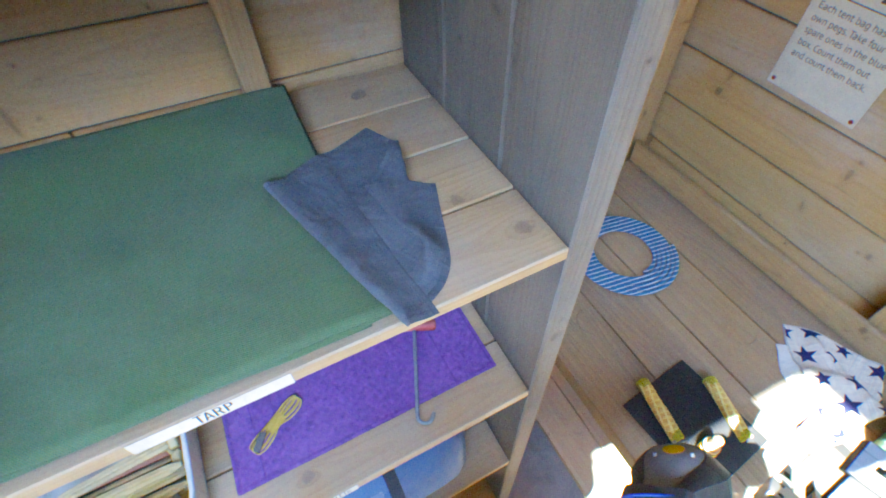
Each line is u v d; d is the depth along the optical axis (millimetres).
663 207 1294
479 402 857
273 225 571
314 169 633
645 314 1074
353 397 858
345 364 899
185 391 435
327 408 844
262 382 452
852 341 1014
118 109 745
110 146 637
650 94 1307
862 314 1070
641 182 1359
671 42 1200
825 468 861
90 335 476
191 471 697
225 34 683
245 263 536
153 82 743
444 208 603
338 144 686
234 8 666
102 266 533
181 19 704
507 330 862
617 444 909
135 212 587
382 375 885
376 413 839
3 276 518
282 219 577
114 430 412
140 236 562
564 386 1688
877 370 976
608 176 490
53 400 430
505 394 867
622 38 376
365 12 827
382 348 921
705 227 1247
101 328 482
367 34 855
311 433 816
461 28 604
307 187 609
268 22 763
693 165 1337
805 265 1148
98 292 510
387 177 629
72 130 737
